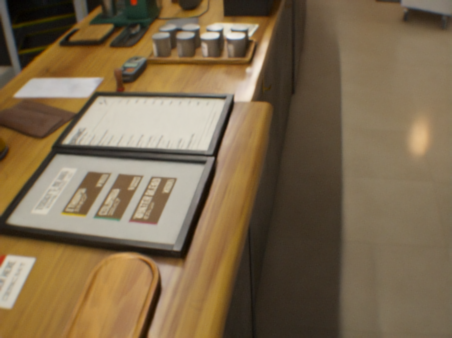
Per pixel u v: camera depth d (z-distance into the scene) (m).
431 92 3.119
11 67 3.844
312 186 2.383
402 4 4.171
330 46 3.778
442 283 1.841
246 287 1.314
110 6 1.693
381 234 2.091
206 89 1.253
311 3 4.694
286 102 2.736
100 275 0.674
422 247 2.010
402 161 2.512
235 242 0.739
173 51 1.456
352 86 3.212
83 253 0.728
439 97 3.061
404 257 1.972
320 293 1.853
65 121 1.052
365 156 2.564
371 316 1.746
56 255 0.726
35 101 1.151
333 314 1.768
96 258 0.719
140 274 0.673
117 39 1.574
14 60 2.795
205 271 0.691
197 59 1.376
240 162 0.900
